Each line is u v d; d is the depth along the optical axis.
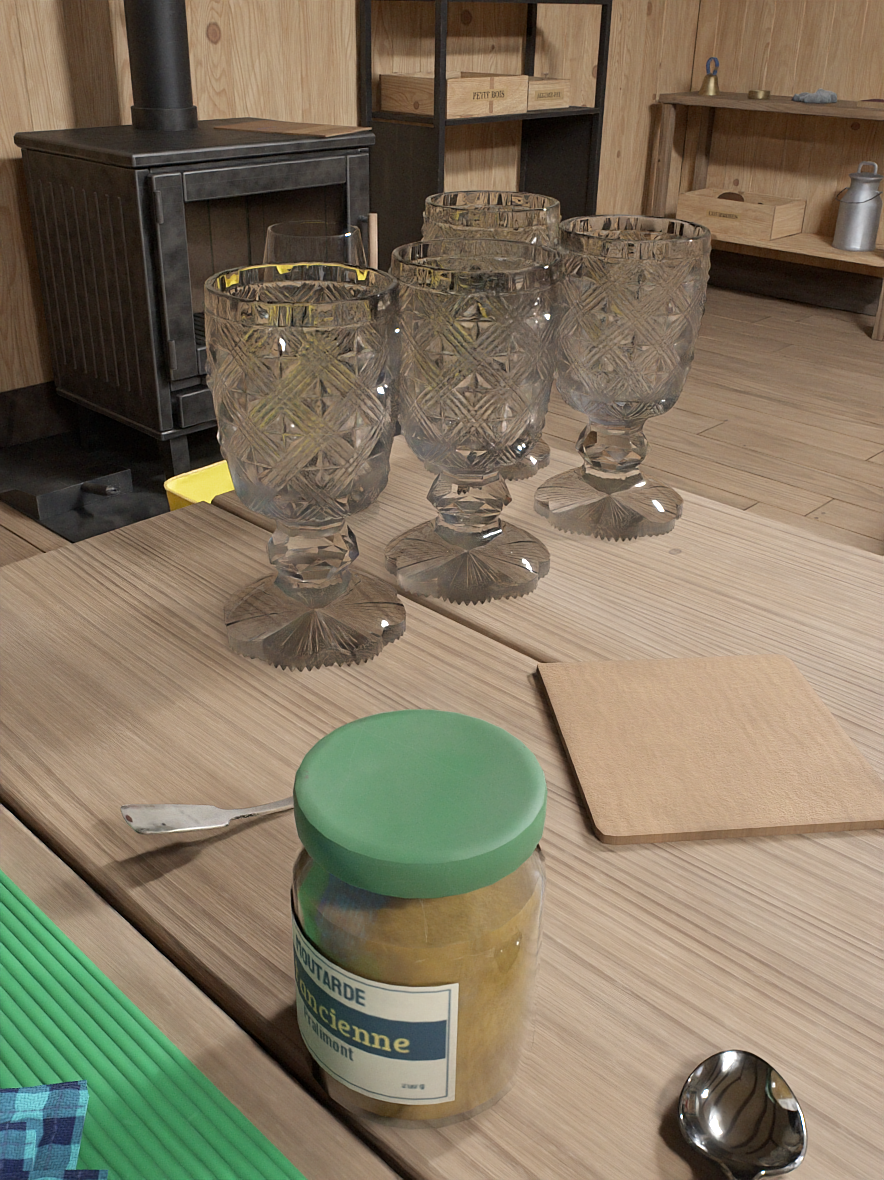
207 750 0.432
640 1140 0.287
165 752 0.431
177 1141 0.280
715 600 0.549
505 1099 0.297
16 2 2.469
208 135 2.439
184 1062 0.301
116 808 0.401
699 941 0.348
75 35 2.586
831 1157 0.284
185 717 0.452
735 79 4.227
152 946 0.348
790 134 4.149
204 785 0.413
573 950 0.344
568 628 0.522
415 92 3.126
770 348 3.737
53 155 2.363
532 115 3.283
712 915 0.358
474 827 0.258
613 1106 0.296
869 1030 0.319
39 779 0.415
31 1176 0.266
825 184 4.118
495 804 0.266
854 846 0.389
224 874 0.371
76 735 0.440
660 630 0.522
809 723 0.449
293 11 2.979
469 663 0.492
